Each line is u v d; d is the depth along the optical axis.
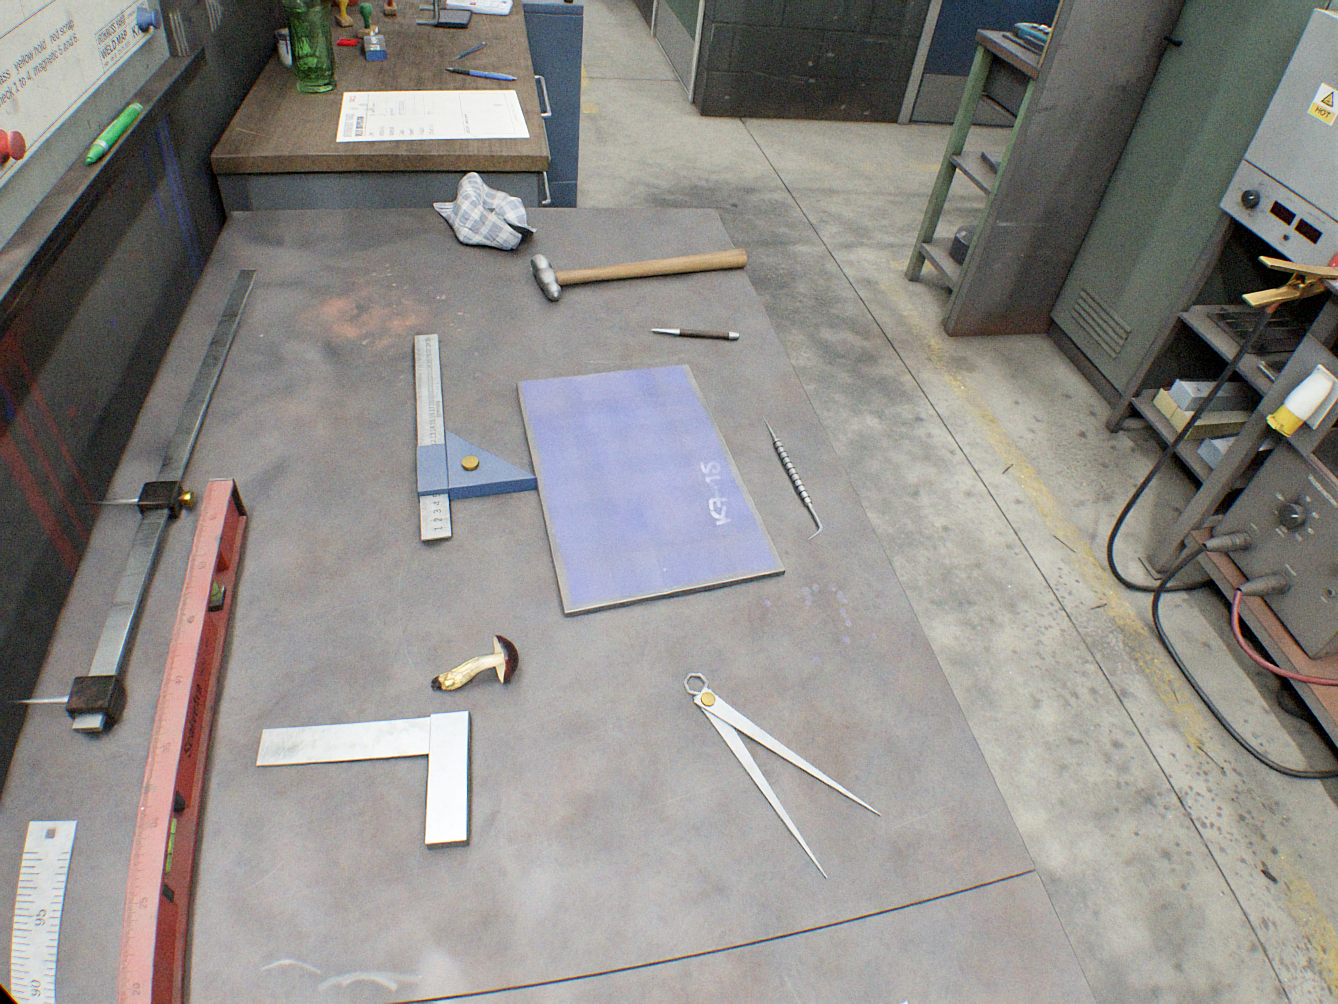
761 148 3.642
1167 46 2.042
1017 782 1.431
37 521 0.657
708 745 0.580
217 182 1.200
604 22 4.965
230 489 0.646
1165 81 2.062
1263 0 1.735
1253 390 2.114
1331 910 1.241
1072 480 2.110
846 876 0.515
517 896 0.483
